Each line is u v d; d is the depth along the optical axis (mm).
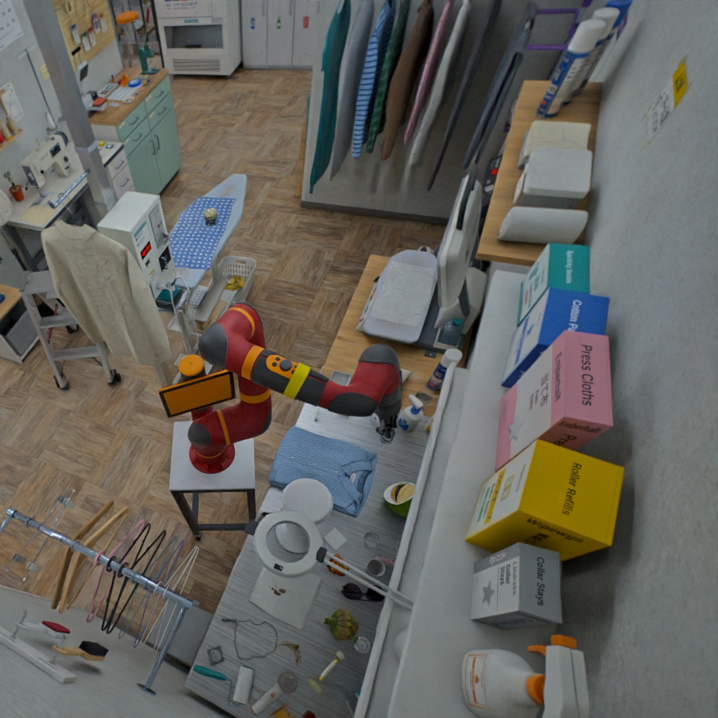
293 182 4038
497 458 765
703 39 842
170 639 1108
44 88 3209
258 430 1403
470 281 1798
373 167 3292
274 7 4811
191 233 2489
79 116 1395
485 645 631
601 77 1425
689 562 456
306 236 3610
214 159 4471
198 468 1725
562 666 438
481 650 592
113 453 2801
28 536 2588
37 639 994
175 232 2518
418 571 1023
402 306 1911
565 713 423
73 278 1883
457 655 630
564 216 1010
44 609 1509
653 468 557
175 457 1779
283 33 4968
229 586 1436
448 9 2175
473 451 786
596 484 562
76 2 3198
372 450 1607
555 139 1210
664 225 739
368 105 2668
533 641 624
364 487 1535
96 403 3041
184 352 3158
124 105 3445
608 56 1431
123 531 2509
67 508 2645
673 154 795
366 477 1549
